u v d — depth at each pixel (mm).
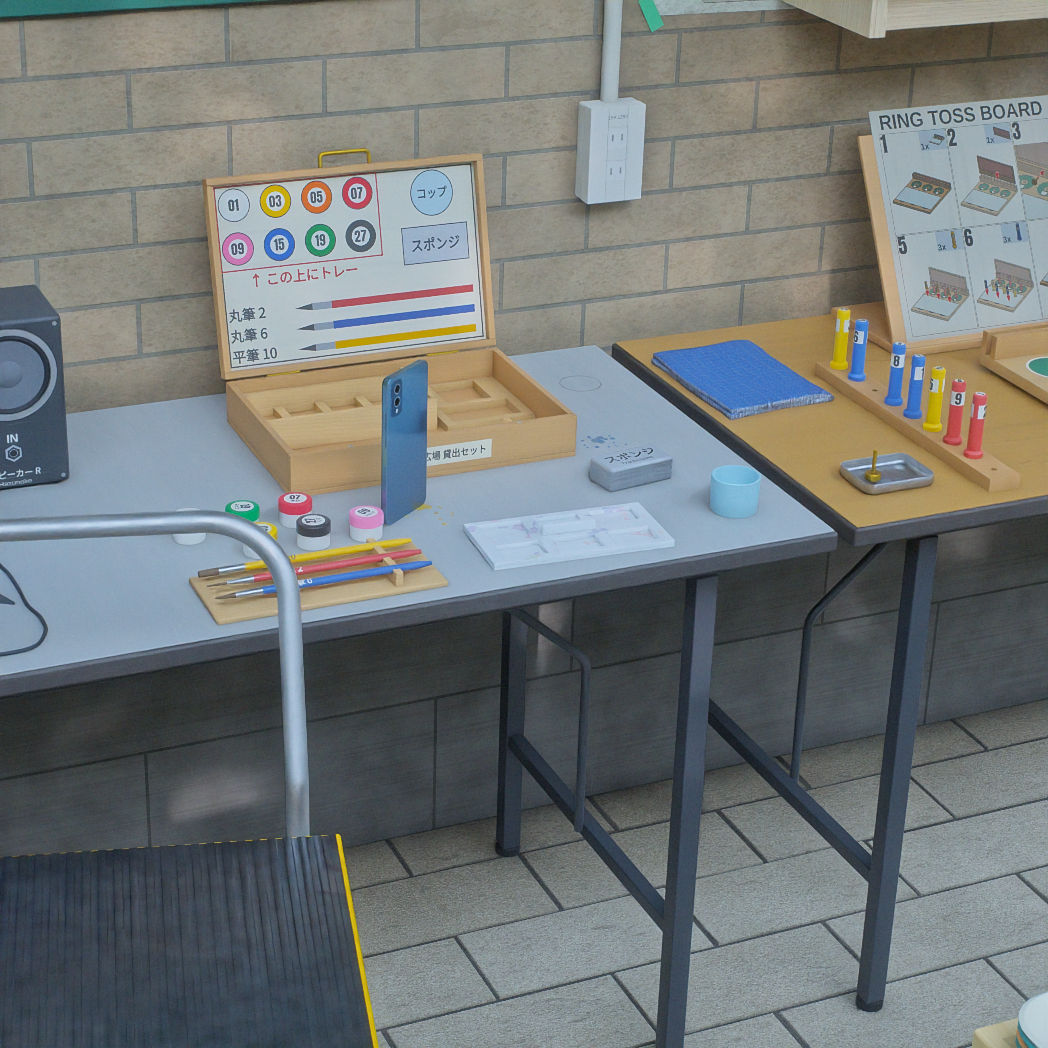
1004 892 3098
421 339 2761
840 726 3427
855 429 2719
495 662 3120
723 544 2422
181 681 2930
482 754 3174
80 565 2331
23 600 2250
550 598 2340
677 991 2702
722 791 3309
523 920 3004
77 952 1849
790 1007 2859
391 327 2743
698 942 2973
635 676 3229
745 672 3309
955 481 2590
